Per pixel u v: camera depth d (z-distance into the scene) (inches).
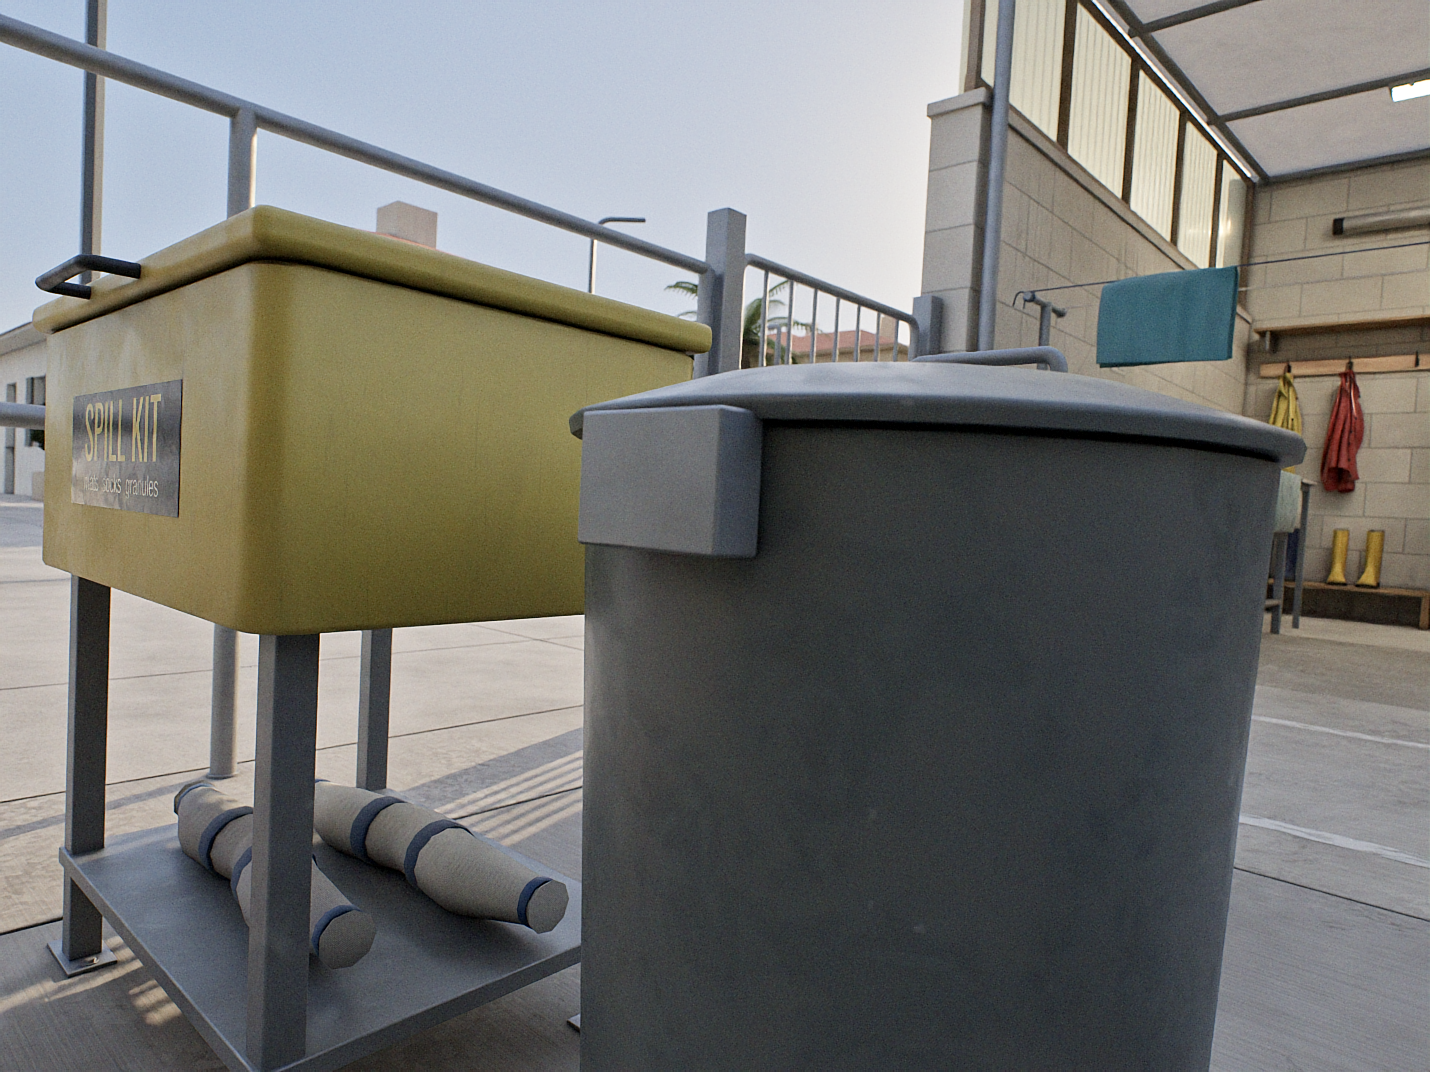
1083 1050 13.71
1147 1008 14.18
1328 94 189.76
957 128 127.67
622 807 15.99
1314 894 51.31
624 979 16.07
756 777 13.89
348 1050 25.50
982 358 21.67
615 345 30.07
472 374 26.10
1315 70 180.36
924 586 12.94
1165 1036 14.49
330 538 23.31
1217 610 14.06
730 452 12.92
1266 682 124.31
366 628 24.28
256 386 22.27
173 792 58.02
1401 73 182.38
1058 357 20.47
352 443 23.58
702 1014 14.68
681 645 14.64
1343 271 234.48
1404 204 226.04
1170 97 191.06
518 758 69.58
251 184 60.18
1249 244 247.92
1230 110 202.22
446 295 25.68
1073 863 13.35
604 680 16.71
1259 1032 36.77
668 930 15.06
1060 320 150.88
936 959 13.27
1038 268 142.97
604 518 14.41
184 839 35.63
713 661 14.27
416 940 31.39
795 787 13.65
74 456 33.07
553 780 64.63
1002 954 13.30
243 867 31.81
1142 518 13.14
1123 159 175.51
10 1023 32.97
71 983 35.75
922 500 12.87
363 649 46.60
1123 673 13.29
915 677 13.05
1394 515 227.03
